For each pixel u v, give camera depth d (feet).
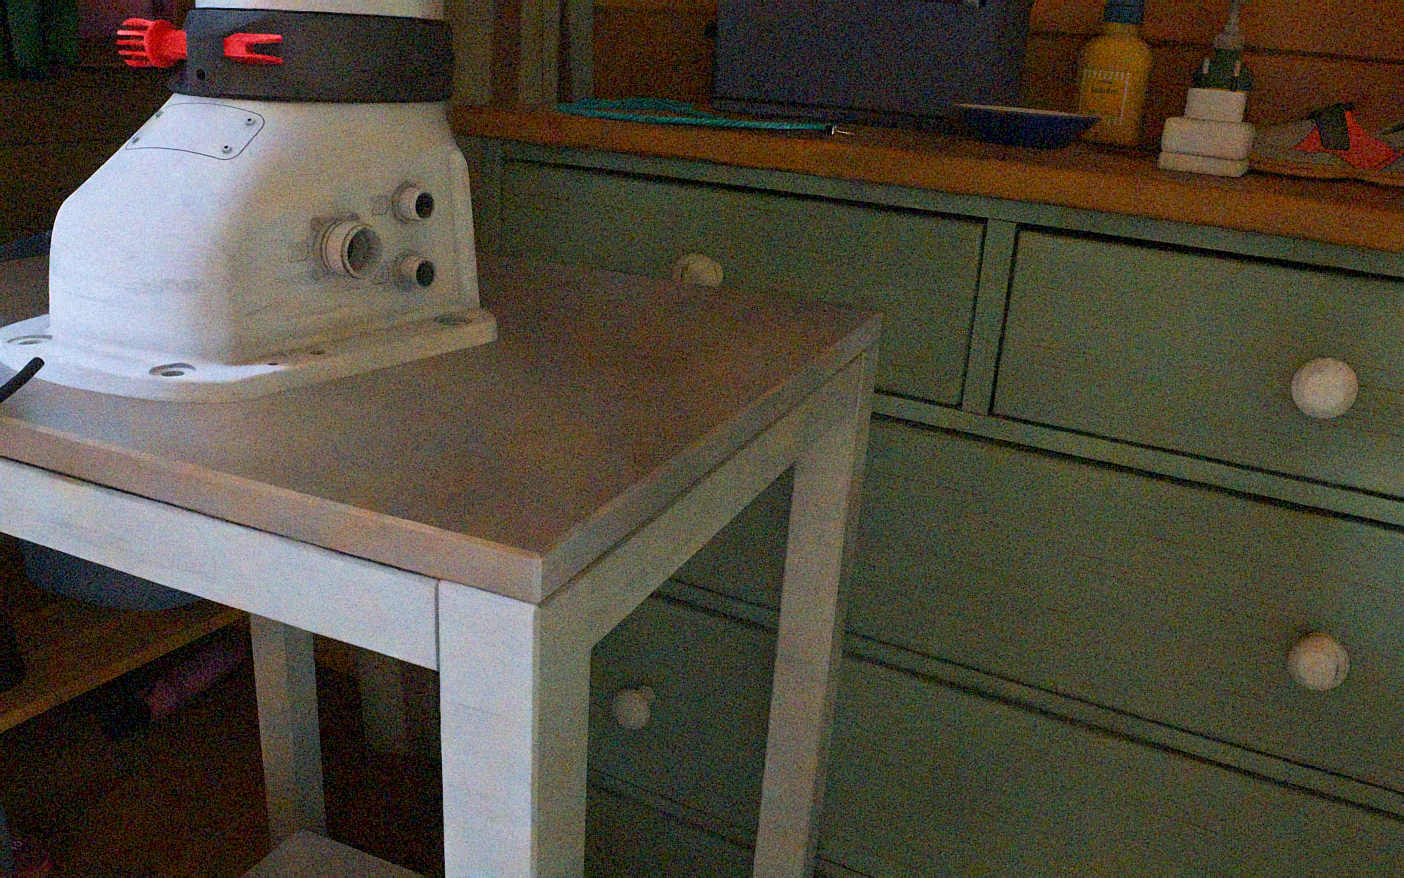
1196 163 2.273
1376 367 1.984
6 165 4.408
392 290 1.640
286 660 2.883
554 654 1.087
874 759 2.719
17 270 2.001
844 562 2.215
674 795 3.055
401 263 1.633
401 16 1.584
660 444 1.327
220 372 1.387
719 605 2.823
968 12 2.849
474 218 3.366
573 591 1.100
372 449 1.248
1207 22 3.133
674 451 1.308
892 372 2.433
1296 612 2.163
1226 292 2.073
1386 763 2.153
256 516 1.146
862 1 2.954
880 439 2.489
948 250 2.304
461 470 1.206
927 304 2.356
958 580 2.490
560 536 1.063
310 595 1.156
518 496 1.148
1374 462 2.027
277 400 1.389
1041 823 2.551
